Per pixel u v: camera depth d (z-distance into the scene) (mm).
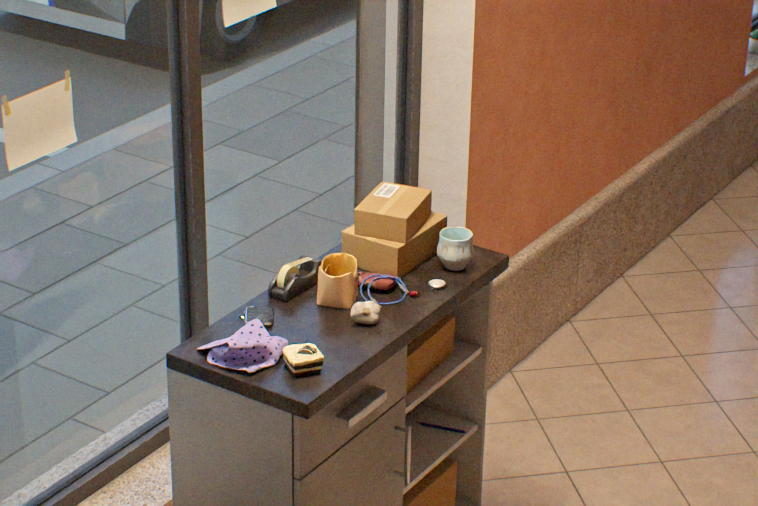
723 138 6722
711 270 6194
